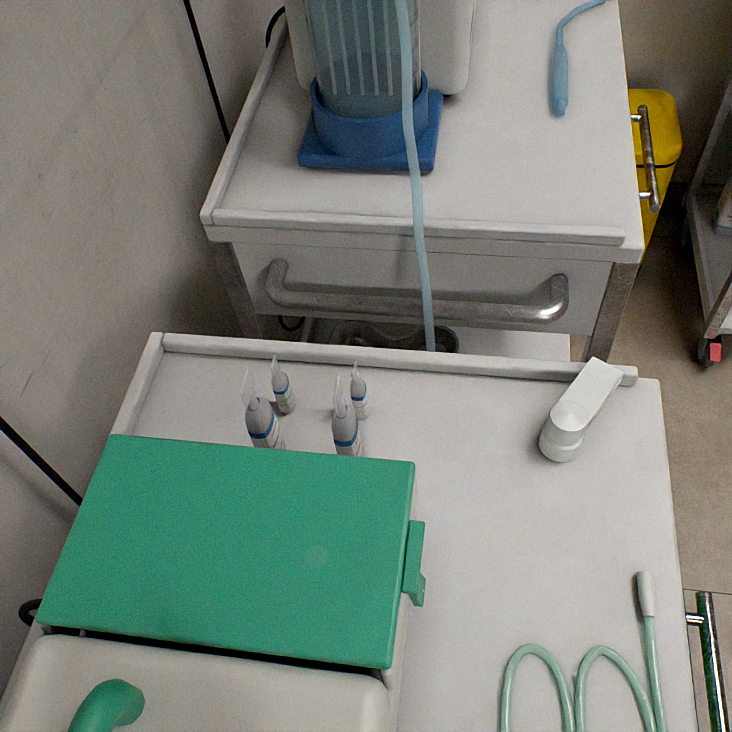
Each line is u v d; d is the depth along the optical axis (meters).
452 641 0.444
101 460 0.416
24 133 0.534
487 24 0.857
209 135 0.885
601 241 0.628
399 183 0.699
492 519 0.489
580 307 0.706
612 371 0.522
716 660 0.494
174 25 0.768
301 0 0.691
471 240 0.650
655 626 0.441
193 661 0.348
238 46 0.962
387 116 0.662
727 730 0.469
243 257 0.715
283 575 0.369
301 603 0.359
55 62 0.565
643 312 1.639
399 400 0.551
